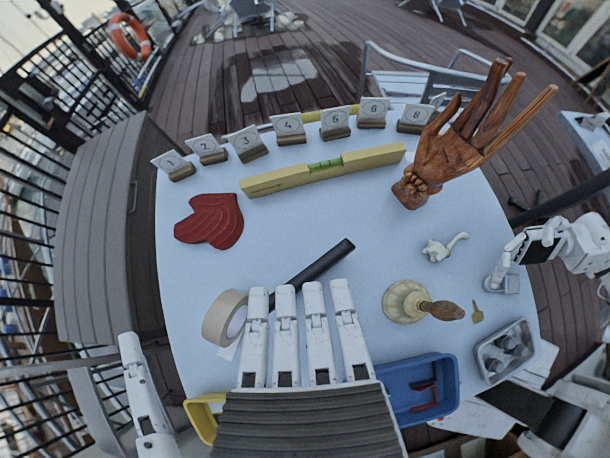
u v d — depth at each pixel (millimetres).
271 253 377
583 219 213
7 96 344
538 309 852
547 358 481
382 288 340
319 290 155
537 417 219
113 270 574
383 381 289
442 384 271
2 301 355
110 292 552
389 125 437
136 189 674
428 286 332
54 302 564
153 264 736
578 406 153
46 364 298
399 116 444
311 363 108
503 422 424
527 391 300
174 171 428
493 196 365
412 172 306
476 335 294
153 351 651
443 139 229
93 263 591
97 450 325
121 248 594
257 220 398
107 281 565
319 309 143
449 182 383
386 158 377
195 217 388
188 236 381
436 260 323
